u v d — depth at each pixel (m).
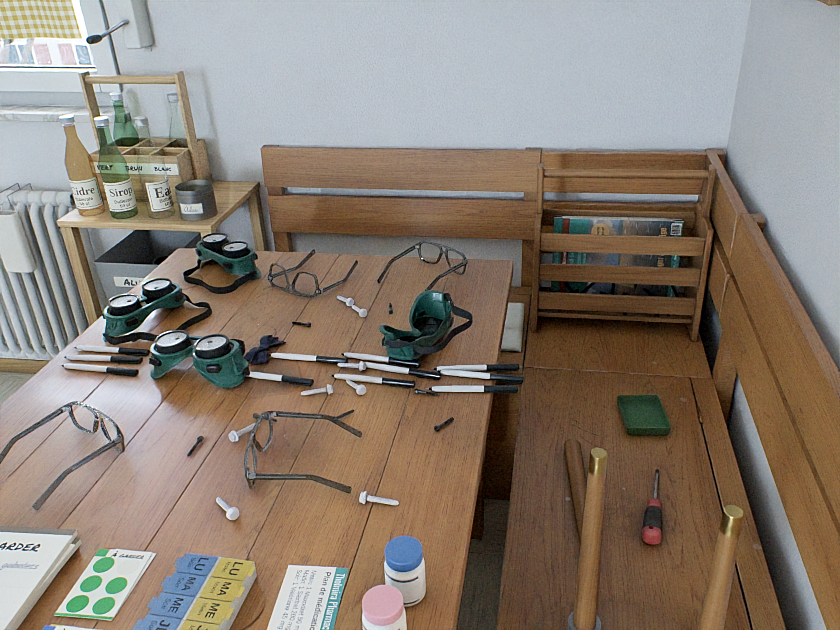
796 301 1.234
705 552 1.300
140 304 1.444
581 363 1.832
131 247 2.262
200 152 2.159
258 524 0.992
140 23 2.031
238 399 1.246
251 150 2.205
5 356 2.612
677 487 1.441
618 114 1.977
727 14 1.826
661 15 1.850
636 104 1.958
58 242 2.317
